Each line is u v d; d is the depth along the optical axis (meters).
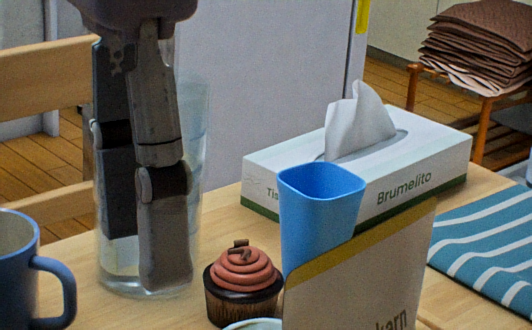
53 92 1.152
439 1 3.336
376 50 3.623
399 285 0.558
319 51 2.138
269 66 2.085
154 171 0.333
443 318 0.854
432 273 0.919
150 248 0.342
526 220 1.017
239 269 0.800
